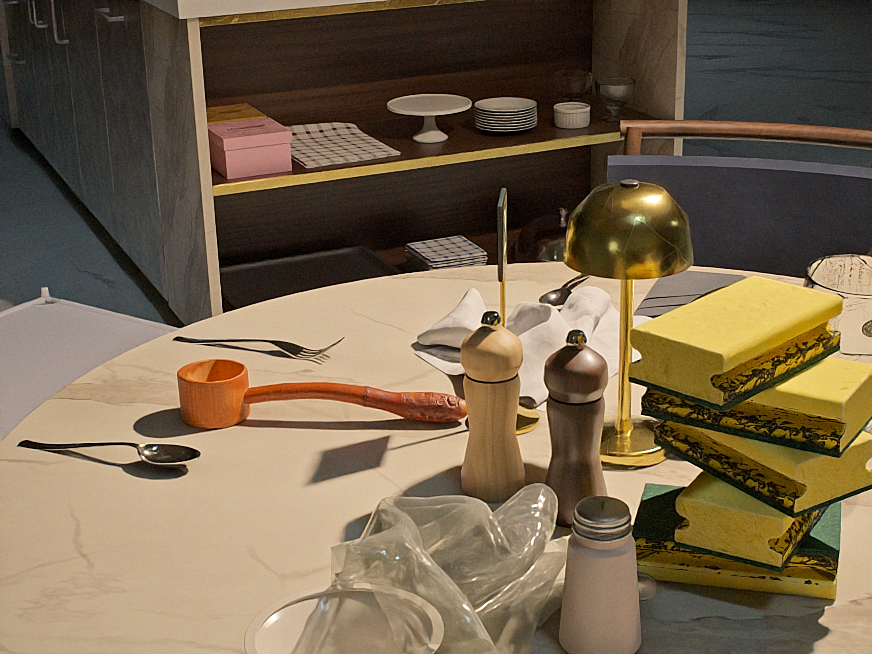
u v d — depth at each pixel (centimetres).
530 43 382.6
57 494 127.4
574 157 398.9
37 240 455.1
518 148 344.6
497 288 174.6
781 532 103.0
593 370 115.1
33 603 110.7
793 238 206.3
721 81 653.0
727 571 109.8
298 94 361.2
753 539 104.3
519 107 356.9
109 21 357.9
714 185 207.7
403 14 365.7
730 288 110.3
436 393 138.6
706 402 100.4
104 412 143.6
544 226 375.9
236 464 132.0
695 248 211.4
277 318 167.0
